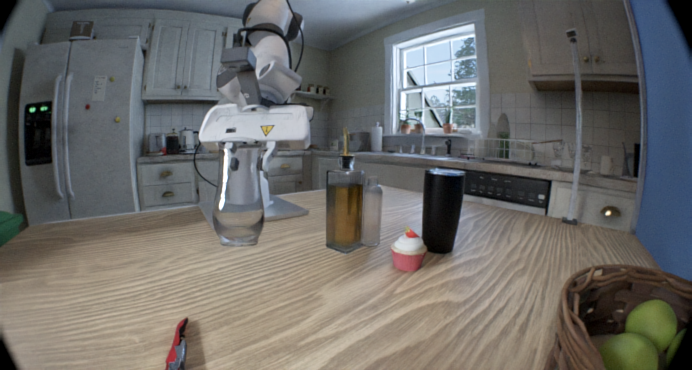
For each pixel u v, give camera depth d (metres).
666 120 0.259
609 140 0.882
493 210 0.830
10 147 0.654
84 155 1.025
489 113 1.515
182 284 0.327
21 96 0.626
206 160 1.739
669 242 0.221
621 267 0.167
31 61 0.622
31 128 0.760
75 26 0.891
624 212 0.546
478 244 0.522
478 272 0.393
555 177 0.782
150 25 1.425
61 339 0.134
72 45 0.812
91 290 0.244
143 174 1.423
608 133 0.882
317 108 2.986
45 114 0.785
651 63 0.292
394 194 1.127
